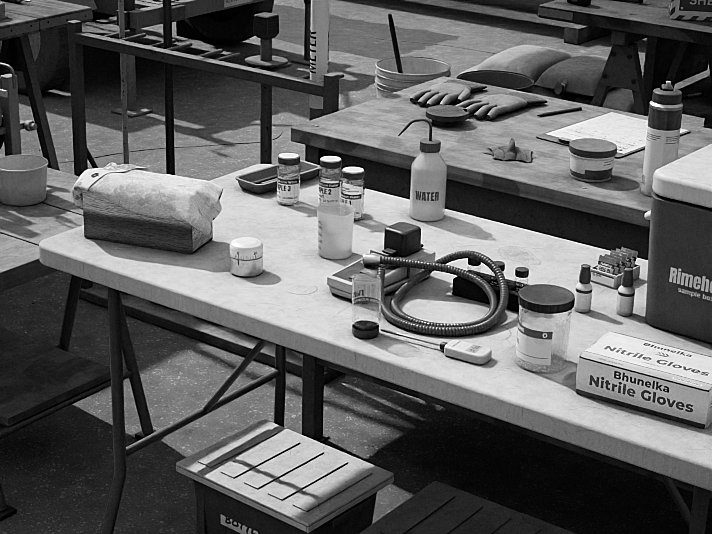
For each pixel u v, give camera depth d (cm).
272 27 397.6
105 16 712.8
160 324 441.3
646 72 578.5
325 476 317.8
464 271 267.6
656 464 218.6
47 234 334.9
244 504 313.3
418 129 349.1
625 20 483.2
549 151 335.1
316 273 278.8
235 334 429.9
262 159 411.5
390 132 346.1
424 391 241.2
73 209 351.0
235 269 276.0
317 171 331.5
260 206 313.6
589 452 327.3
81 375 363.6
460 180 323.9
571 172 317.3
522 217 321.8
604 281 276.2
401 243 272.8
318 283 274.2
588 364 231.0
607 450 223.1
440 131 347.9
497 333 255.0
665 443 219.3
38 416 349.3
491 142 340.6
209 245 291.2
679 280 252.4
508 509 306.9
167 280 273.8
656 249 253.7
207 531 325.2
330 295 269.0
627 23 483.0
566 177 317.6
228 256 285.9
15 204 351.5
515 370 241.4
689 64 615.2
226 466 320.8
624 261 277.0
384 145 336.3
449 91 372.6
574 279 279.2
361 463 323.5
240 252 274.2
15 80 346.6
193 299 267.5
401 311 259.0
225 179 329.9
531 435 335.5
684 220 248.4
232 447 328.0
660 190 249.7
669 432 222.6
